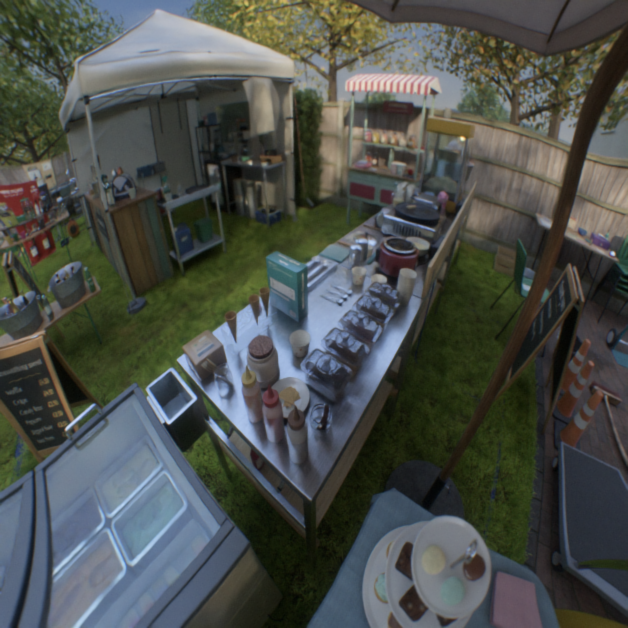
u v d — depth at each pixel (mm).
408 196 2482
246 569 536
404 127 3903
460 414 1777
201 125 4738
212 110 4947
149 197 2614
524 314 644
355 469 1520
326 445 736
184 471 615
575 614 515
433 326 2513
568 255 3009
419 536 437
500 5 915
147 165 4547
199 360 867
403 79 3031
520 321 660
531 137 2807
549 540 1053
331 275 1450
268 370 853
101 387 1873
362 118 4263
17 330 1478
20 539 417
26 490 481
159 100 4377
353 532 1243
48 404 1144
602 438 1437
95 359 2089
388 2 1133
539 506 1215
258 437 751
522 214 3289
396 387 1581
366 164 3938
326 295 1304
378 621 483
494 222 3606
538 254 3314
